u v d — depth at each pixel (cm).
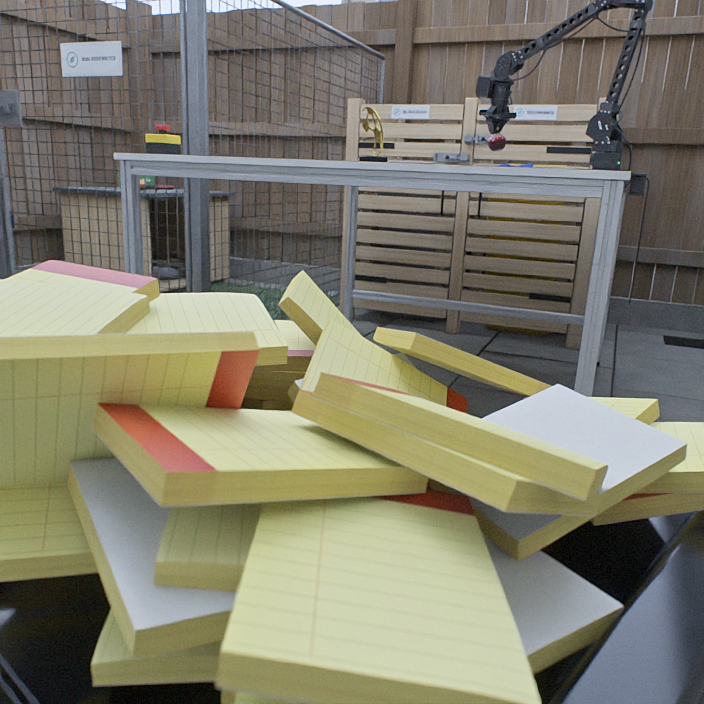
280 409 42.4
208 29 446.5
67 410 23.3
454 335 338.3
